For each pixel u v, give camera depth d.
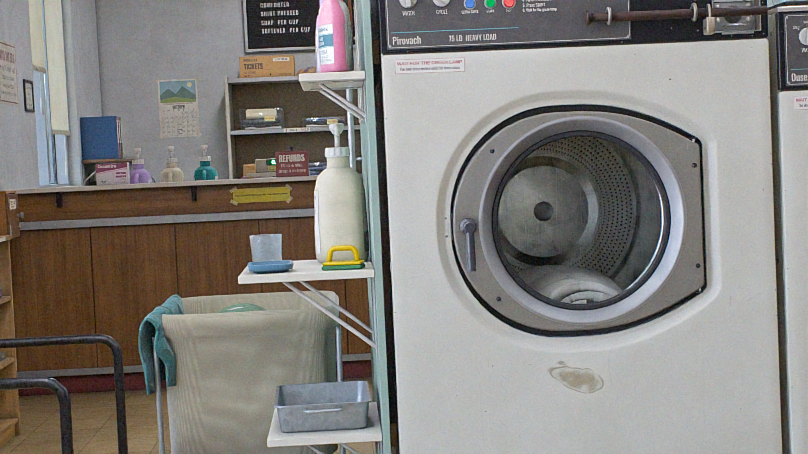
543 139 3.547
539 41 3.514
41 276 7.669
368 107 3.510
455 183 3.569
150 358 4.095
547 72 3.517
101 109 11.073
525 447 3.558
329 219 3.771
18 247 7.656
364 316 7.760
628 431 3.568
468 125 3.514
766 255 3.564
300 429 3.606
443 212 3.534
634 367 3.562
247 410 4.079
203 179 7.814
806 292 3.573
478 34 3.506
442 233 3.534
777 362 3.578
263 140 11.143
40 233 7.658
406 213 3.517
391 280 3.555
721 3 3.563
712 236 3.566
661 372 3.565
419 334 3.532
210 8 11.085
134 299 7.697
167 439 6.298
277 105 11.135
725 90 3.540
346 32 3.697
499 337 3.542
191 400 4.076
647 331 3.568
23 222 7.625
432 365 3.538
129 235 7.680
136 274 7.692
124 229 7.678
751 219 3.558
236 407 4.077
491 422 3.551
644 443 3.572
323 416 3.605
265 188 7.701
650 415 3.569
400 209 3.516
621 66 3.525
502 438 3.554
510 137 3.518
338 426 3.612
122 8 11.054
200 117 11.121
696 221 3.550
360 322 3.921
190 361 4.067
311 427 3.607
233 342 4.065
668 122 3.552
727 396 3.576
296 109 11.144
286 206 7.712
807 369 3.582
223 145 11.139
